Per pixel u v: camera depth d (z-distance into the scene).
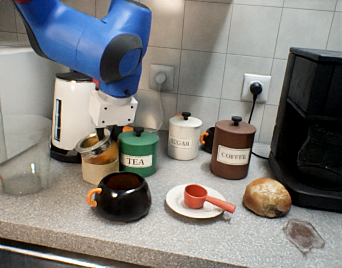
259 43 0.964
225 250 0.534
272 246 0.554
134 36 0.523
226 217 0.628
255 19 0.944
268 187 0.643
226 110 1.049
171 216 0.615
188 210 0.632
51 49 0.500
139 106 1.097
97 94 0.646
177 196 0.666
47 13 0.474
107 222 0.580
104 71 0.488
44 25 0.481
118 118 0.665
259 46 0.967
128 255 0.536
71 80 0.762
